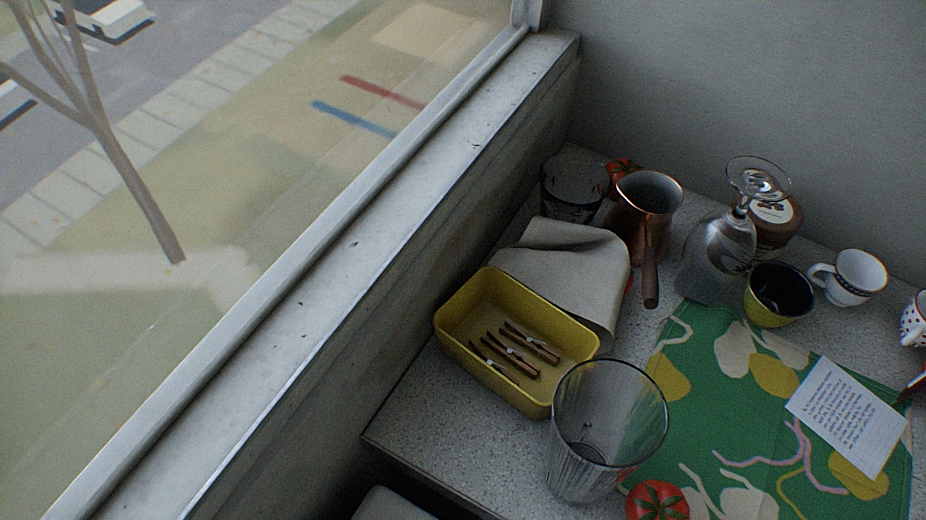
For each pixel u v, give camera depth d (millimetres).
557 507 538
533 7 692
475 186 593
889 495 546
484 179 600
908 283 714
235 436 397
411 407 595
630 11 670
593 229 669
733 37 629
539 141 723
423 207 533
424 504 800
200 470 381
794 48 602
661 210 726
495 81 653
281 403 413
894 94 577
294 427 434
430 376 617
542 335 642
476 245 667
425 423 585
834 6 552
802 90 628
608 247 674
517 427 586
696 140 745
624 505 541
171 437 394
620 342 649
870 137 622
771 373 629
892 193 651
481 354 621
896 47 545
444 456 565
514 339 637
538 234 662
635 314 673
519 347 638
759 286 677
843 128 632
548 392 607
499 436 579
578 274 637
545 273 635
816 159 675
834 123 634
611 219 708
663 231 682
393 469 745
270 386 421
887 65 562
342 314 461
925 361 620
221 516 391
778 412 600
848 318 678
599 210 770
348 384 493
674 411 600
